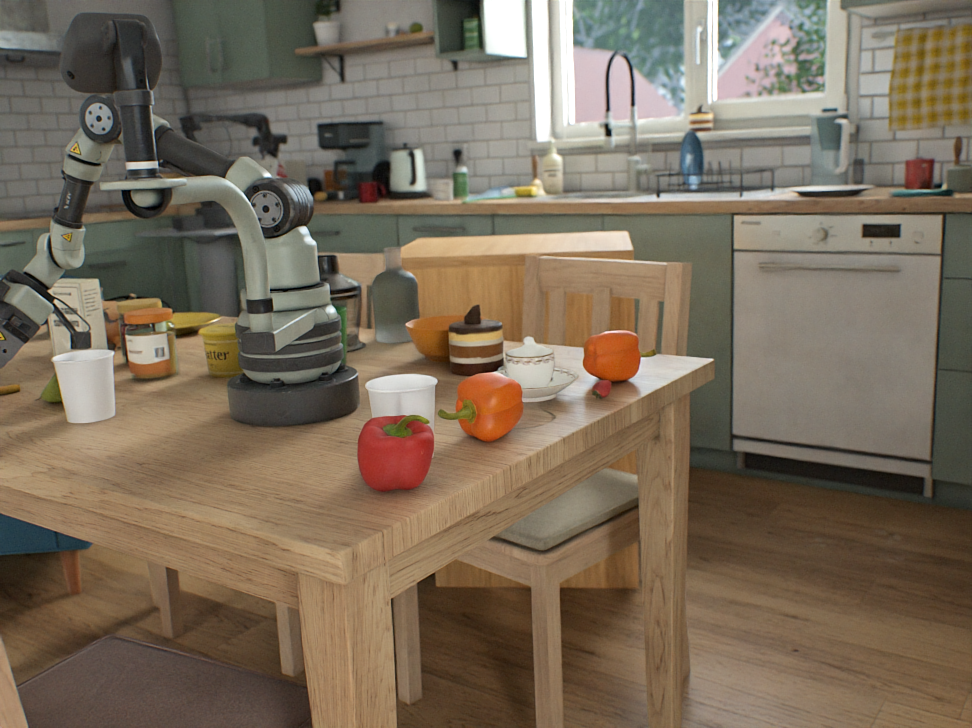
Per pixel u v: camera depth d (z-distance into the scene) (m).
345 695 0.924
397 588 0.996
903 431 2.808
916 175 2.883
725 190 3.215
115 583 2.593
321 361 1.273
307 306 1.262
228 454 1.144
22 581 2.634
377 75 4.409
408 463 0.964
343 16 4.461
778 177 3.461
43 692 1.202
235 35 4.405
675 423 1.493
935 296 2.685
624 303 2.271
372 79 4.433
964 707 1.856
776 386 3.000
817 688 1.943
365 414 1.293
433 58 4.213
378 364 1.603
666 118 3.818
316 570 0.865
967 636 2.115
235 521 0.928
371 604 0.928
